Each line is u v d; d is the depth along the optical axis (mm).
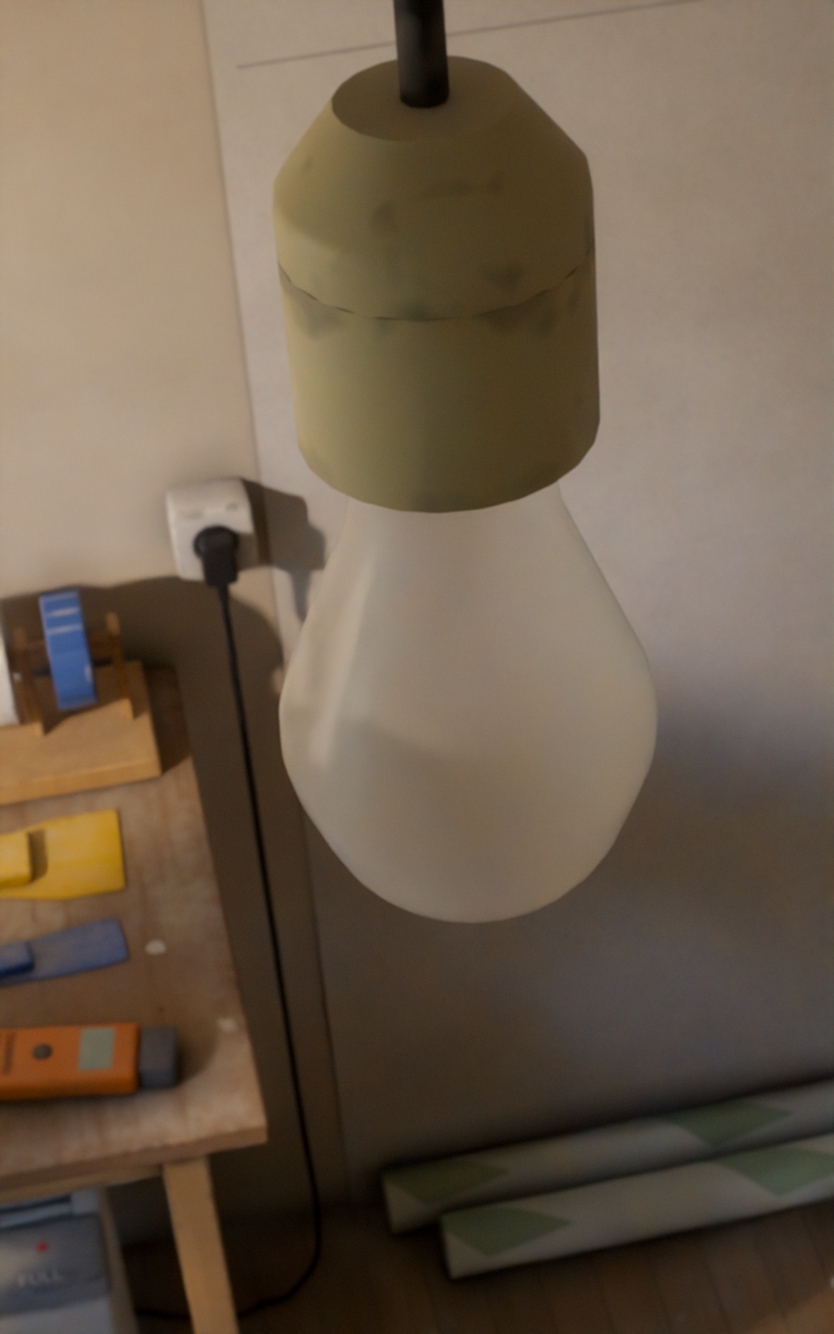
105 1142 1938
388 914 2626
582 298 335
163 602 2341
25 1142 1943
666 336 2266
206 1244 2057
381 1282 2803
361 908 2613
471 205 319
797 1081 2909
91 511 2266
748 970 2781
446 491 340
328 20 2024
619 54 2090
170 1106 1961
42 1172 1925
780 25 2101
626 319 2247
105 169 2069
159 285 2143
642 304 2241
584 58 2087
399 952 2662
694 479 2367
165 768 2263
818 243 2237
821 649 2522
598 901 2673
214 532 2246
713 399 2317
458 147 319
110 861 2173
